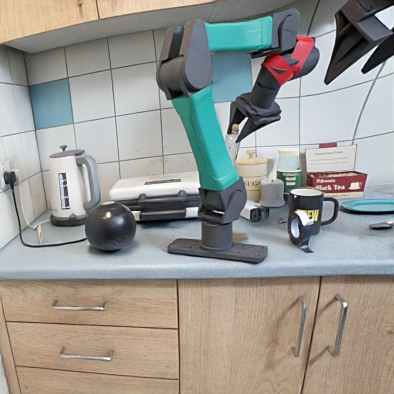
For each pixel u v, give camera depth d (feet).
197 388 2.762
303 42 2.127
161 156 3.977
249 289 2.358
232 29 1.972
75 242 3.179
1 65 3.488
